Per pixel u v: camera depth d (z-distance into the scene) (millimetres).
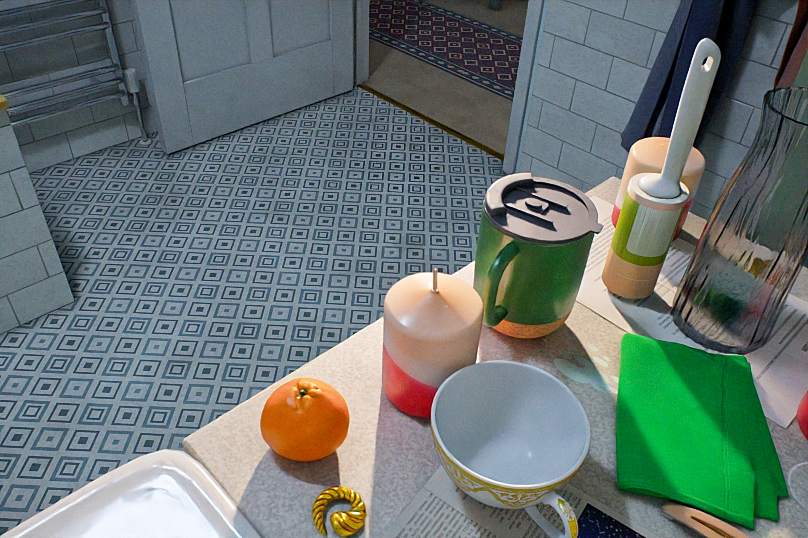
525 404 471
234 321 1745
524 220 504
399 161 2406
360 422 491
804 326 589
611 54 1893
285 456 450
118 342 1672
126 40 2260
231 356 1651
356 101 2765
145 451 1431
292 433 436
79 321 1723
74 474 1382
